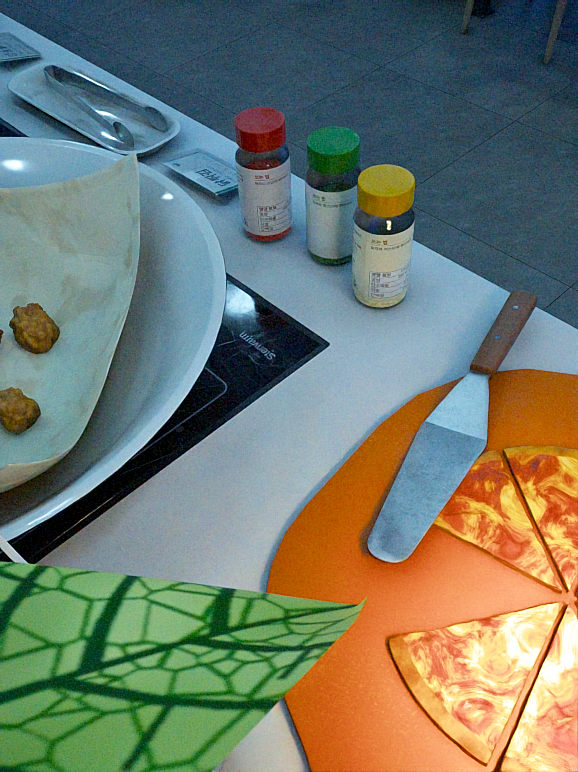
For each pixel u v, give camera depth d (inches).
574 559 20.21
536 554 20.32
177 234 25.30
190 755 5.37
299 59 116.93
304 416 24.60
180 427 24.56
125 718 5.82
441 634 19.10
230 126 104.99
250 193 28.90
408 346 26.44
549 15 122.26
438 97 107.28
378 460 22.88
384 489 22.18
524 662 18.45
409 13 125.51
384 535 20.64
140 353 24.41
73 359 25.64
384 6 127.77
